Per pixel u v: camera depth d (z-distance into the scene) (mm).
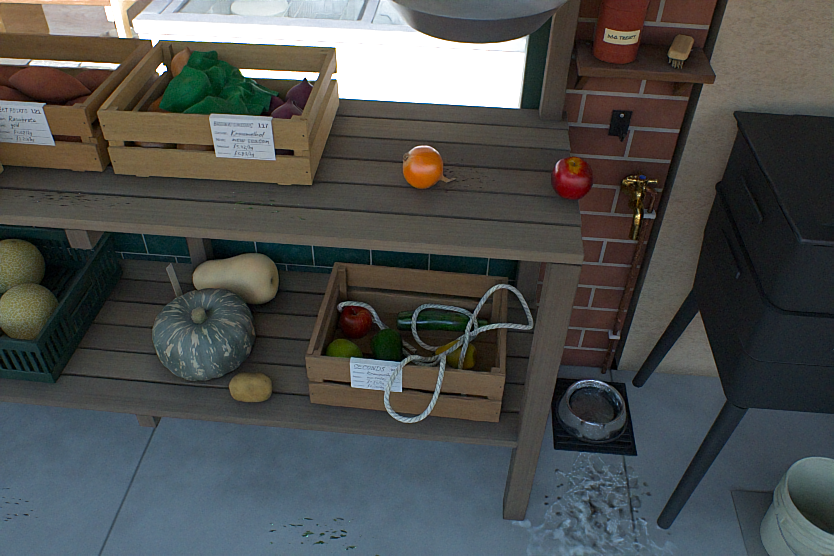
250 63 1422
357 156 1334
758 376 1325
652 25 1369
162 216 1183
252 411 1502
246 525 1627
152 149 1232
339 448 1792
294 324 1700
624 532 1629
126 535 1601
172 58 1417
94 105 1224
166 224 1166
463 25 988
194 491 1691
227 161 1233
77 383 1550
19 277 1678
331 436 1820
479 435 1466
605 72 1306
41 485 1693
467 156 1341
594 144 1550
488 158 1337
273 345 1647
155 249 1876
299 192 1242
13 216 1180
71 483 1699
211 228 1161
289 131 1184
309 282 1815
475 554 1584
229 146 1209
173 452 1773
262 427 1837
